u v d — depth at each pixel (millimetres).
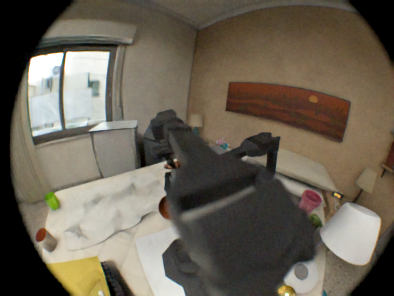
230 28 1126
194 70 1767
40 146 414
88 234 236
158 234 369
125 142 820
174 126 192
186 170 90
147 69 1276
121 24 621
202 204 88
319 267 193
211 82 1583
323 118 743
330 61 542
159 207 443
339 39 365
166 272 228
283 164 687
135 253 268
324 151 800
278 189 83
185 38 1436
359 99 443
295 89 869
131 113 1356
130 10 632
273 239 52
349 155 608
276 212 67
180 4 838
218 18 1153
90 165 1061
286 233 57
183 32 1353
